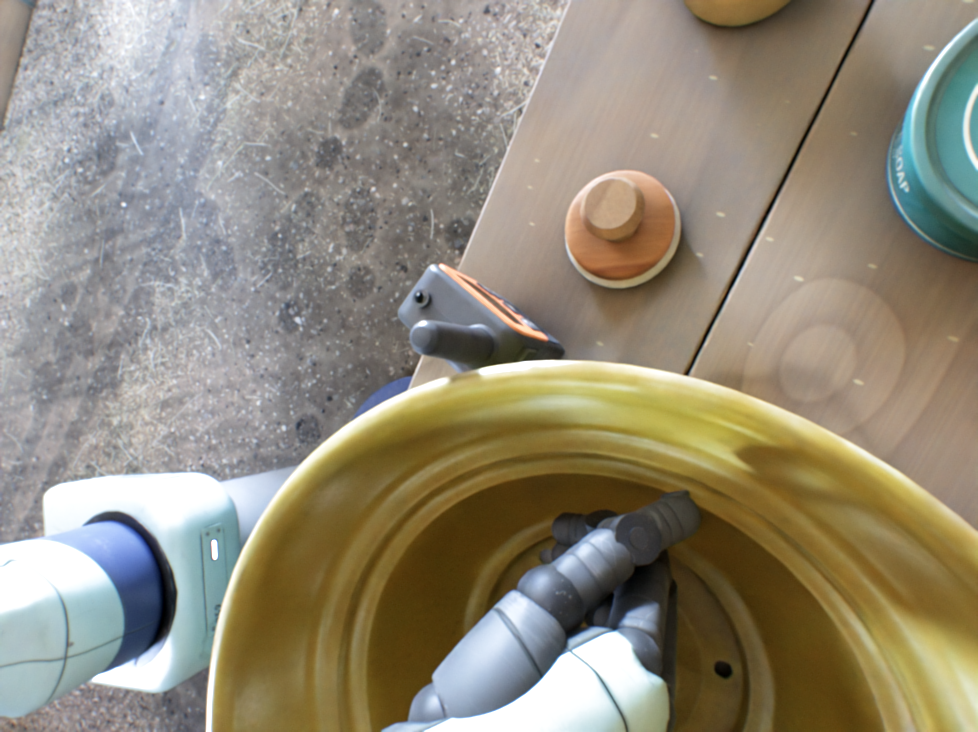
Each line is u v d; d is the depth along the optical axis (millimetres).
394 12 1351
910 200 238
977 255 233
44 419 1857
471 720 137
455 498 256
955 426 245
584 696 141
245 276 1525
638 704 143
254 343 1510
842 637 199
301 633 262
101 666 480
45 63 1875
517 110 1228
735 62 281
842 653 205
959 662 168
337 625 268
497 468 246
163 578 524
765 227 275
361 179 1383
